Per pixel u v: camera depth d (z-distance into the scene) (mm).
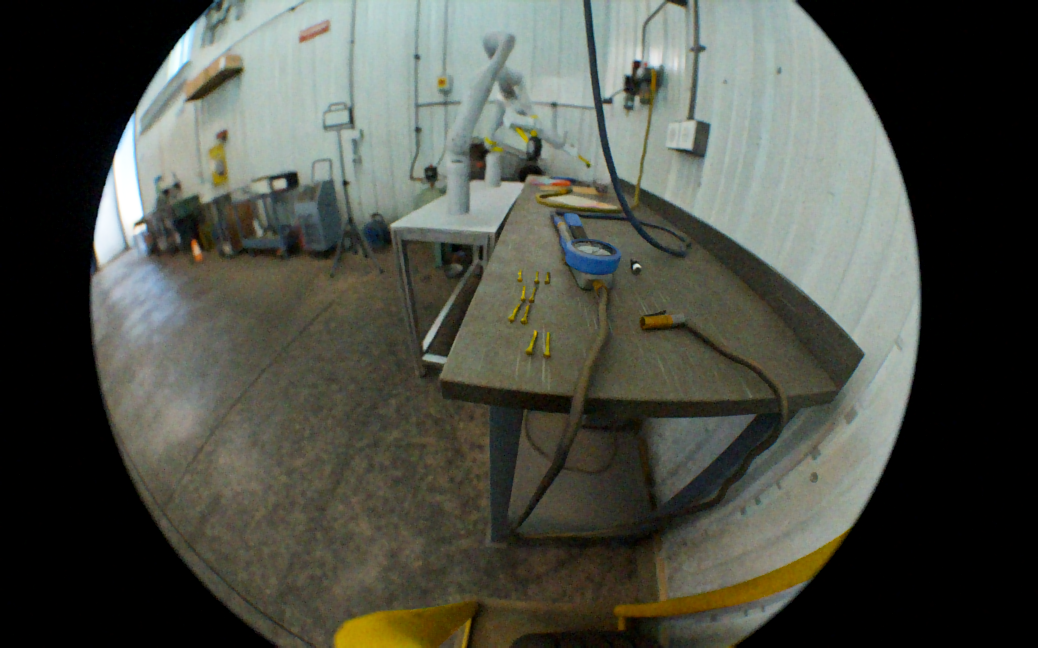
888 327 133
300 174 2617
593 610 493
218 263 2512
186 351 1215
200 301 1763
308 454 896
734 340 284
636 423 966
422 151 2407
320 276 2234
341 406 1134
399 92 2113
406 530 720
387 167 2518
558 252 495
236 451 798
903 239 100
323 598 439
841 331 199
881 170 117
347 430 1031
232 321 1576
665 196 894
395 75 2023
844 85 123
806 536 161
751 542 274
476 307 331
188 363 1133
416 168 2501
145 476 408
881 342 144
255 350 1362
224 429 865
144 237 2967
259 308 1751
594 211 811
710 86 545
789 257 359
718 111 532
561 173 2375
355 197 2720
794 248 344
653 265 470
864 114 112
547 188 1127
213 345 1326
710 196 633
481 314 318
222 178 2648
